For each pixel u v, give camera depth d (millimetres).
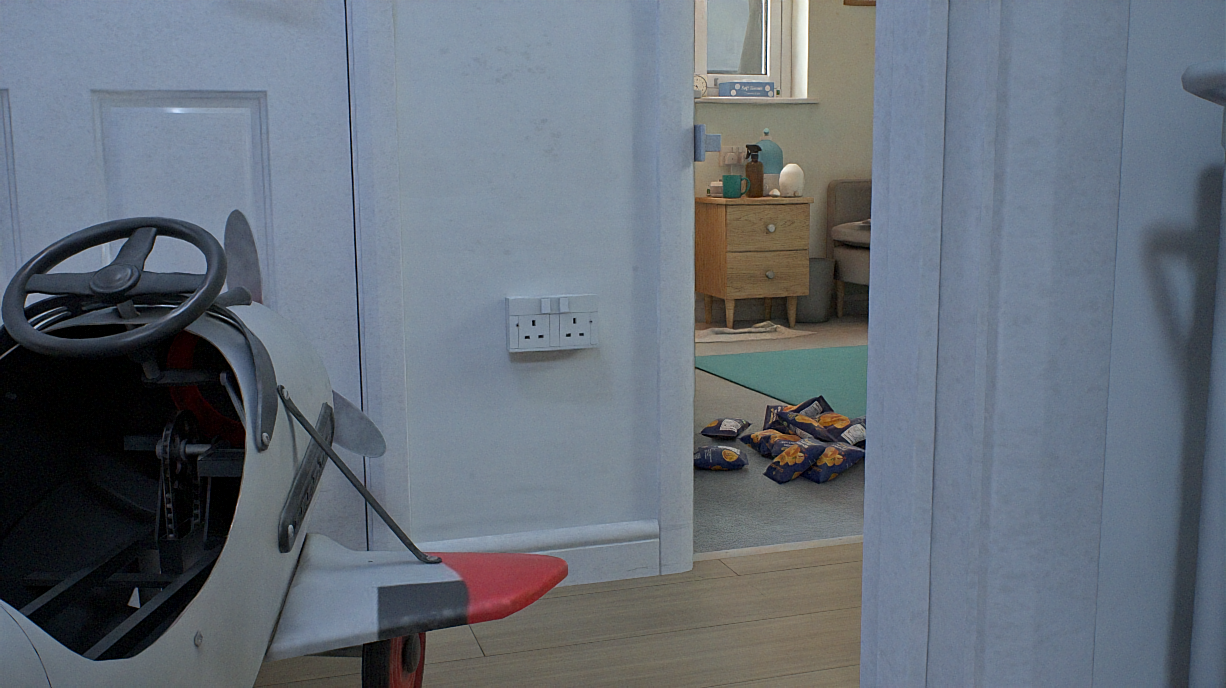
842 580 1968
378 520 1848
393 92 1760
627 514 1985
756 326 4895
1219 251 539
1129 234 573
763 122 5180
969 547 572
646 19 1874
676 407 1968
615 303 1926
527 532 1934
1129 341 582
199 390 1633
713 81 5249
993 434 558
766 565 2045
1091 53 535
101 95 1662
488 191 1838
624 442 1965
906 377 595
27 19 1616
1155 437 595
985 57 538
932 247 578
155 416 1585
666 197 1911
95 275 1240
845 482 2572
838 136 5296
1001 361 551
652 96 1895
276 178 1742
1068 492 566
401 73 1774
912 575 601
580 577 1960
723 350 4413
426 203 1812
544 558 1382
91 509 1465
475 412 1882
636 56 1878
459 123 1810
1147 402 591
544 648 1703
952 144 566
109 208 1690
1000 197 543
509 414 1899
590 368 1929
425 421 1860
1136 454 593
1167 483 602
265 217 1753
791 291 4929
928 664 612
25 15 1615
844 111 5288
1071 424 561
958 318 569
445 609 1256
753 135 5174
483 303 1861
